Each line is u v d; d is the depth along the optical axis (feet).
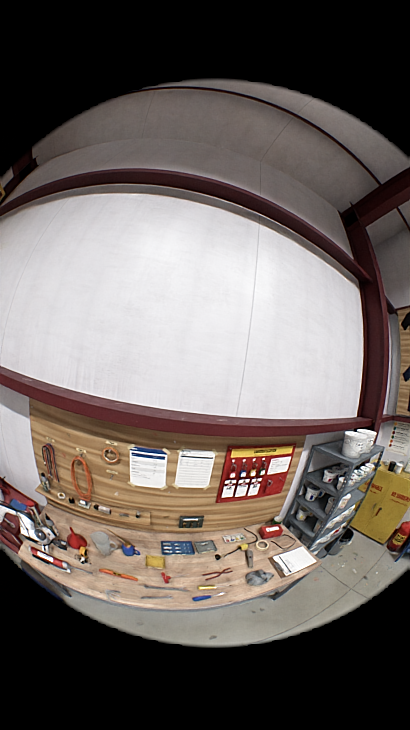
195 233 3.403
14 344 2.136
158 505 2.831
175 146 3.193
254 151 3.778
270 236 4.011
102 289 2.847
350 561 2.035
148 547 2.187
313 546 2.703
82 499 2.273
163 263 3.202
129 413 2.391
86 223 2.613
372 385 4.753
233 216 3.707
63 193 2.154
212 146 3.666
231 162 3.851
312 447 4.095
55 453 2.255
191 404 3.317
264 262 3.891
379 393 4.387
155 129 2.285
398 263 5.221
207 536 2.943
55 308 2.523
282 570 1.668
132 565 1.508
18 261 1.972
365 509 4.187
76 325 2.693
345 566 1.892
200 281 3.418
